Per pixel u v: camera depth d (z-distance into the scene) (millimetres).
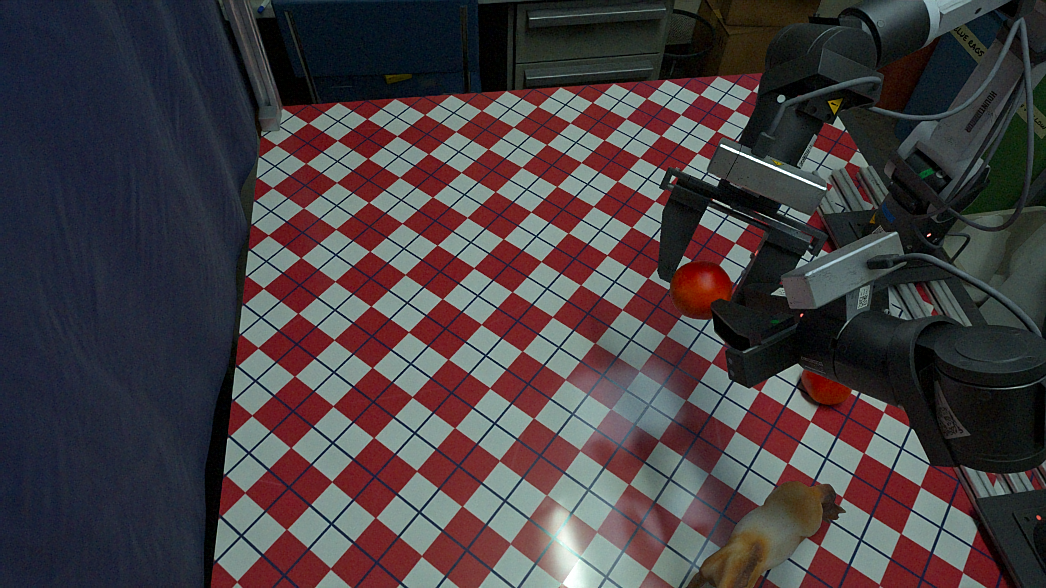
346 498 756
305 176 1043
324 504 752
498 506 756
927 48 2260
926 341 435
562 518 750
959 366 400
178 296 721
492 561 721
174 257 713
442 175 1051
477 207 1015
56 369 484
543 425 813
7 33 472
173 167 728
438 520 745
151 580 596
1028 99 601
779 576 720
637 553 730
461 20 1408
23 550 440
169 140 738
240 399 823
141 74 687
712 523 751
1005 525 731
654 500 764
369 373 848
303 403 822
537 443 800
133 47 678
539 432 808
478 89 1755
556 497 763
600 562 724
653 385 849
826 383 808
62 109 531
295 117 1120
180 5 820
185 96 790
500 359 865
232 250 926
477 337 883
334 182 1037
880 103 2448
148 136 668
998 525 731
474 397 833
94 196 573
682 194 619
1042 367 385
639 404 833
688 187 640
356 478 770
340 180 1040
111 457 548
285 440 794
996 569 730
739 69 2330
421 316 899
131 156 633
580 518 750
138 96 657
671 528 747
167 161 711
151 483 615
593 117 1140
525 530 741
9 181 462
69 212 537
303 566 714
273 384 836
